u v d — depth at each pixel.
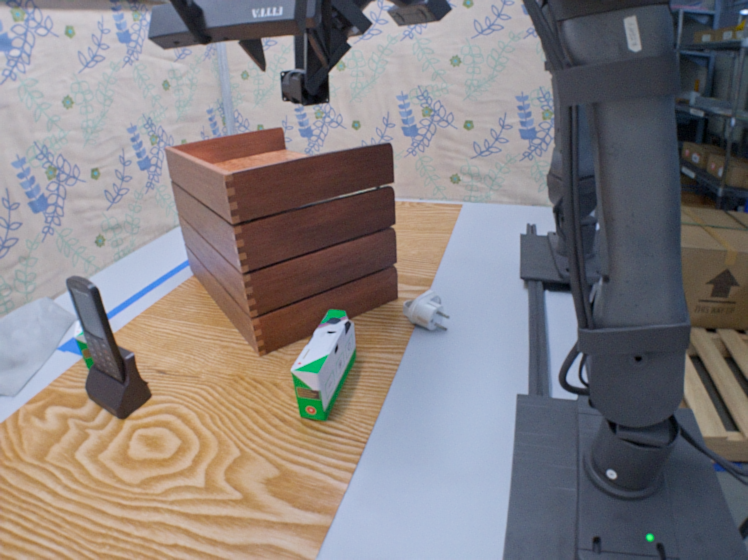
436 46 0.948
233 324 0.607
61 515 0.311
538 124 0.956
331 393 0.443
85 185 0.755
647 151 0.200
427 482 0.360
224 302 0.613
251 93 1.133
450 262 0.770
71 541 0.289
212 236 0.556
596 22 0.183
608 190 0.220
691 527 0.256
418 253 0.809
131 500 0.336
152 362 0.531
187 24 0.270
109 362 0.434
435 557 0.293
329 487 0.358
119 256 0.861
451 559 0.290
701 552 0.237
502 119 0.977
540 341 0.508
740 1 12.478
